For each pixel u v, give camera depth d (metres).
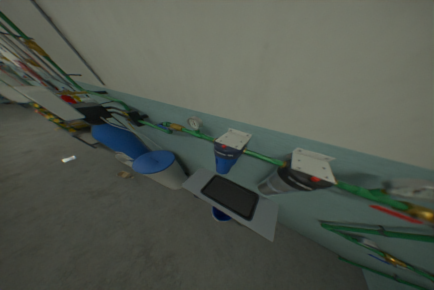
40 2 0.390
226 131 0.430
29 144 1.950
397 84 0.156
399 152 0.214
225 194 0.779
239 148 0.330
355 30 0.141
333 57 0.166
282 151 0.365
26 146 1.900
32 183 1.343
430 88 0.146
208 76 0.290
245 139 0.381
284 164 0.297
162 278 0.804
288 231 1.117
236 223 1.143
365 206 0.370
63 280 0.765
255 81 0.244
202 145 0.639
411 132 0.186
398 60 0.142
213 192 0.785
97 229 1.015
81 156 1.795
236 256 0.932
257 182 0.656
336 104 0.206
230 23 0.193
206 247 0.967
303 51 0.176
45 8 0.401
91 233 0.988
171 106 0.486
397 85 0.157
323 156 0.301
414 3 0.114
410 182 0.183
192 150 0.788
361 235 0.530
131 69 0.426
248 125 0.351
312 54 0.174
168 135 0.796
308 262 0.935
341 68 0.170
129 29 0.299
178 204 1.262
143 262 0.864
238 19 0.184
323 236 0.814
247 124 0.350
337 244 0.797
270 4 0.158
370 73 0.161
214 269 0.861
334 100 0.203
